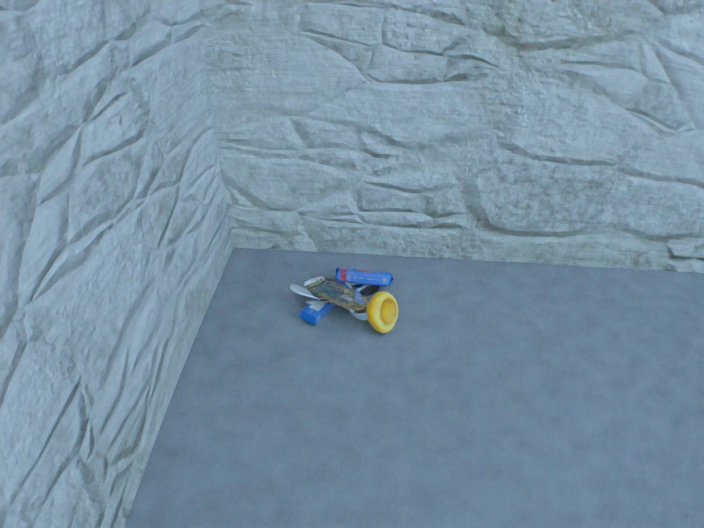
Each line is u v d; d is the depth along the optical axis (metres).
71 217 0.430
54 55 0.368
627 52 0.689
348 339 0.815
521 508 0.568
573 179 0.857
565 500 0.572
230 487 0.589
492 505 0.574
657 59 0.688
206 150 0.809
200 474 0.601
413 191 0.902
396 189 0.902
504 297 0.908
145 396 0.610
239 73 0.770
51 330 0.402
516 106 0.776
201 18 0.708
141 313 0.598
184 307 0.751
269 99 0.799
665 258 0.961
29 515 0.344
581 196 0.880
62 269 0.419
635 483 0.582
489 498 0.582
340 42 0.728
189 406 0.692
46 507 0.371
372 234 0.974
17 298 0.351
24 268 0.360
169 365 0.694
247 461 0.623
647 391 0.716
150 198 0.608
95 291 0.483
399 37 0.717
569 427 0.669
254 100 0.801
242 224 0.978
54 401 0.403
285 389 0.727
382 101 0.790
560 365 0.769
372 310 0.795
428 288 0.927
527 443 0.650
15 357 0.347
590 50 0.697
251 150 0.865
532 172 0.856
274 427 0.670
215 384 0.728
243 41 0.733
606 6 0.646
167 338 0.686
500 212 0.919
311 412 0.694
